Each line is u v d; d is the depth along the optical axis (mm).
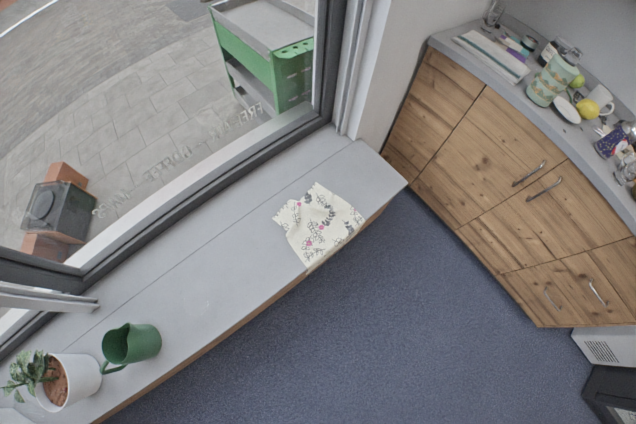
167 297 740
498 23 845
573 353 986
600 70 607
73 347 623
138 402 898
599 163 495
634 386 592
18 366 361
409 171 1294
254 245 833
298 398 973
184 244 825
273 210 892
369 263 1275
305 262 811
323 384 1006
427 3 579
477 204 1005
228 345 1073
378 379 1015
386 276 1244
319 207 899
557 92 507
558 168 599
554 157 595
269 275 790
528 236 834
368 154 1012
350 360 1058
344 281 1232
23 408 475
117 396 572
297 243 838
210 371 1010
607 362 805
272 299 968
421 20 634
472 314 1144
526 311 1030
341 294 1202
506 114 670
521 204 797
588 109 535
